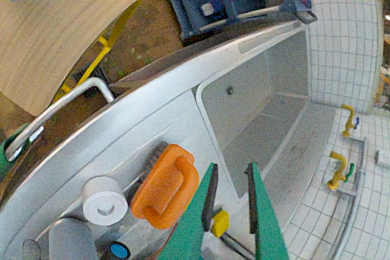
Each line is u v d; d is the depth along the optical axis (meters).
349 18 0.477
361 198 0.402
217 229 0.421
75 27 0.175
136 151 0.236
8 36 0.085
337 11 0.504
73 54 0.190
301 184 0.565
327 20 0.583
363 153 0.504
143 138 0.242
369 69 0.547
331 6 0.511
